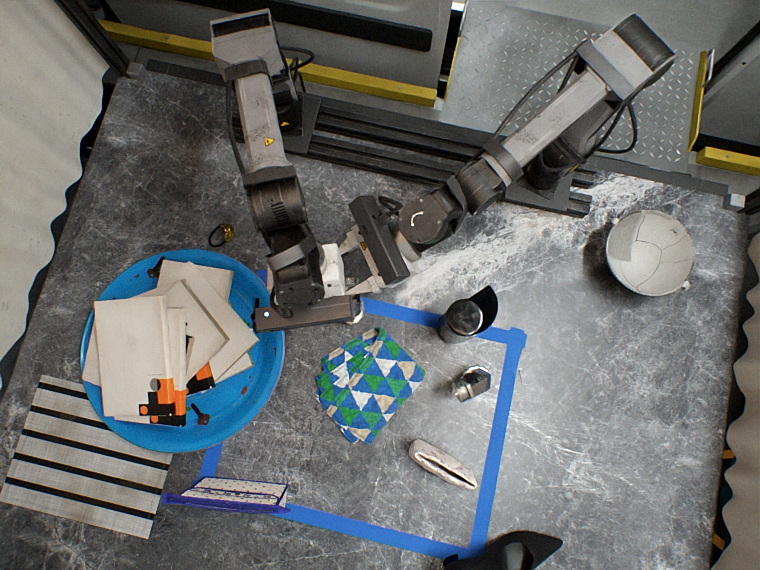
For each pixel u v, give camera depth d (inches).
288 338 43.21
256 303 42.79
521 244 44.68
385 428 41.94
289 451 41.61
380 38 76.62
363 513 40.79
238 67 26.32
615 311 43.67
